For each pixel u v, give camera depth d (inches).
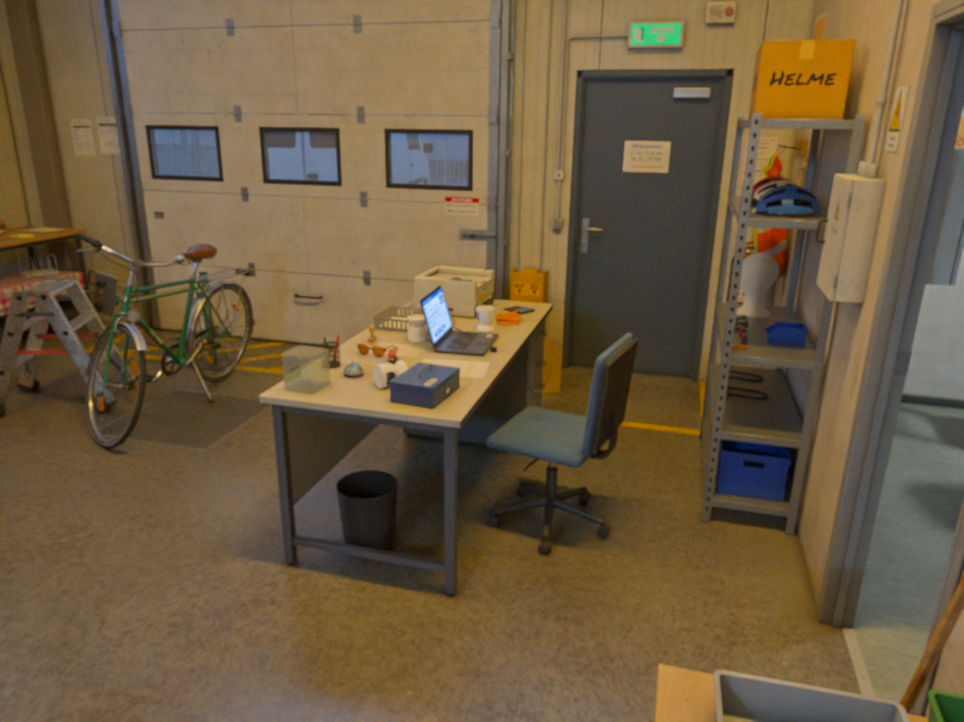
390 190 207.82
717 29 175.48
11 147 242.11
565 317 208.05
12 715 86.53
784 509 126.10
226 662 95.42
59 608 105.53
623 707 88.85
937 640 53.22
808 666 95.99
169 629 101.47
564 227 200.31
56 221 243.46
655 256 197.73
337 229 216.19
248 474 146.24
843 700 45.92
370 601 107.93
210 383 196.59
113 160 234.53
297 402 104.89
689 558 119.66
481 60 189.91
